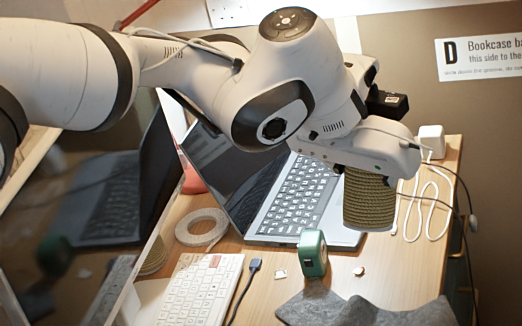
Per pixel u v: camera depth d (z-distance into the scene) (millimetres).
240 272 1574
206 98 1135
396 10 1795
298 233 1623
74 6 1641
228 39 1176
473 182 1938
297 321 1456
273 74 1084
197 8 1904
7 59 887
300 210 1676
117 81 956
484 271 2045
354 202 1315
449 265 1710
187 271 1588
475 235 2004
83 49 935
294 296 1505
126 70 964
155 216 1551
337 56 1118
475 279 2062
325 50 1095
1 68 885
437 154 1724
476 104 1846
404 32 1810
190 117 2049
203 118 1164
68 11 1620
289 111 1097
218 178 1625
